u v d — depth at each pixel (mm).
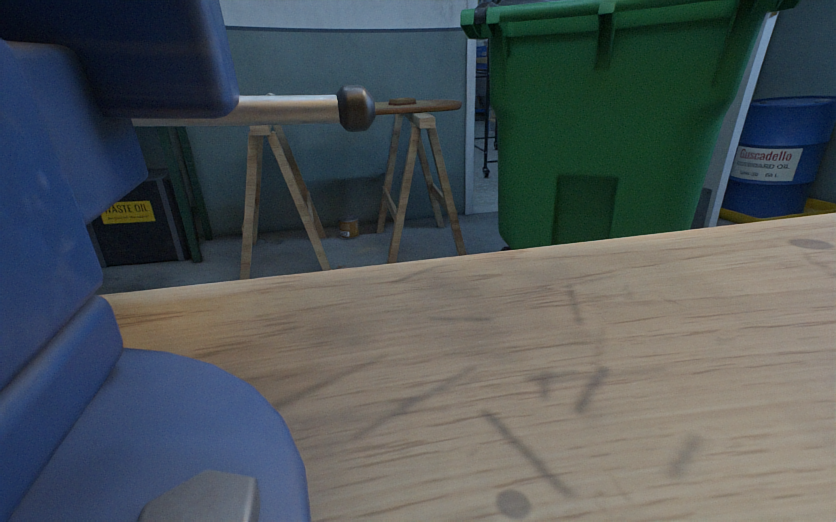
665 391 127
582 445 110
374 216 3145
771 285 179
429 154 3069
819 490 102
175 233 2569
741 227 233
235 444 88
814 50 3056
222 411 97
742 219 2891
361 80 2824
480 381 131
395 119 2740
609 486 100
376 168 3029
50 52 130
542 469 104
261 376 136
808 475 105
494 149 5383
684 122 1546
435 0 2760
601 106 1600
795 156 2791
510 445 110
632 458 107
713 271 191
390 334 153
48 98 124
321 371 137
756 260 199
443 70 2901
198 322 164
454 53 2880
